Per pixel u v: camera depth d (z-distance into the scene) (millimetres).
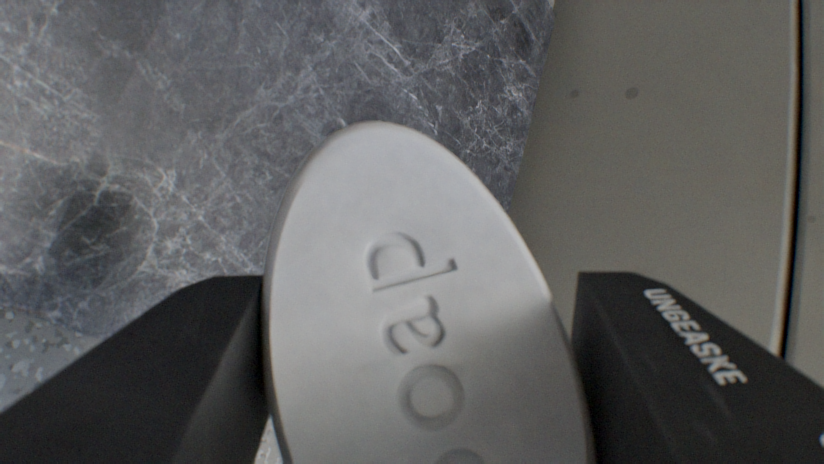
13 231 164
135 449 65
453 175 106
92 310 184
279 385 95
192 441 70
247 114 229
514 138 387
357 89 275
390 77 292
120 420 70
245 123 228
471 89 347
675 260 331
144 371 80
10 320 165
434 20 318
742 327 293
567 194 395
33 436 67
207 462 75
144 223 198
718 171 336
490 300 101
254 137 232
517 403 94
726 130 343
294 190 104
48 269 173
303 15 248
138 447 66
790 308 286
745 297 299
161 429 69
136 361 82
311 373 96
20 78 164
